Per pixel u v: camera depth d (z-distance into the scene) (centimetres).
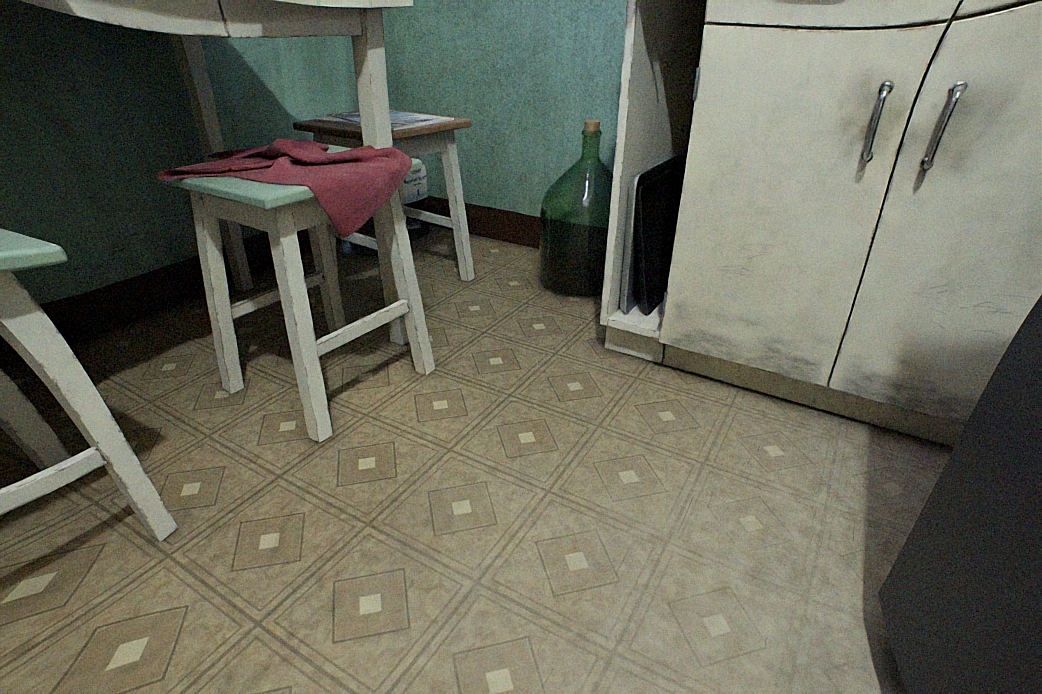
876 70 79.2
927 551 57.1
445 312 146.9
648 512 87.4
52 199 119.2
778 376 113.7
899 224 86.2
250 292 155.4
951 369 91.1
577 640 68.8
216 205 92.4
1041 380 45.0
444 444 100.6
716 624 70.8
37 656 66.8
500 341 134.0
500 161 183.6
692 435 104.2
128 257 133.9
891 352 95.0
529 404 111.7
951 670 50.9
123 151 127.1
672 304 111.9
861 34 78.3
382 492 90.1
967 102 76.2
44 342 63.1
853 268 92.5
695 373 122.9
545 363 125.6
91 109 121.0
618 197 110.2
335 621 70.1
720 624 70.8
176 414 106.4
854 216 89.1
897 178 83.7
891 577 64.3
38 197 117.7
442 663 65.8
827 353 100.8
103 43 120.8
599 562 79.1
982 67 74.5
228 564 76.9
